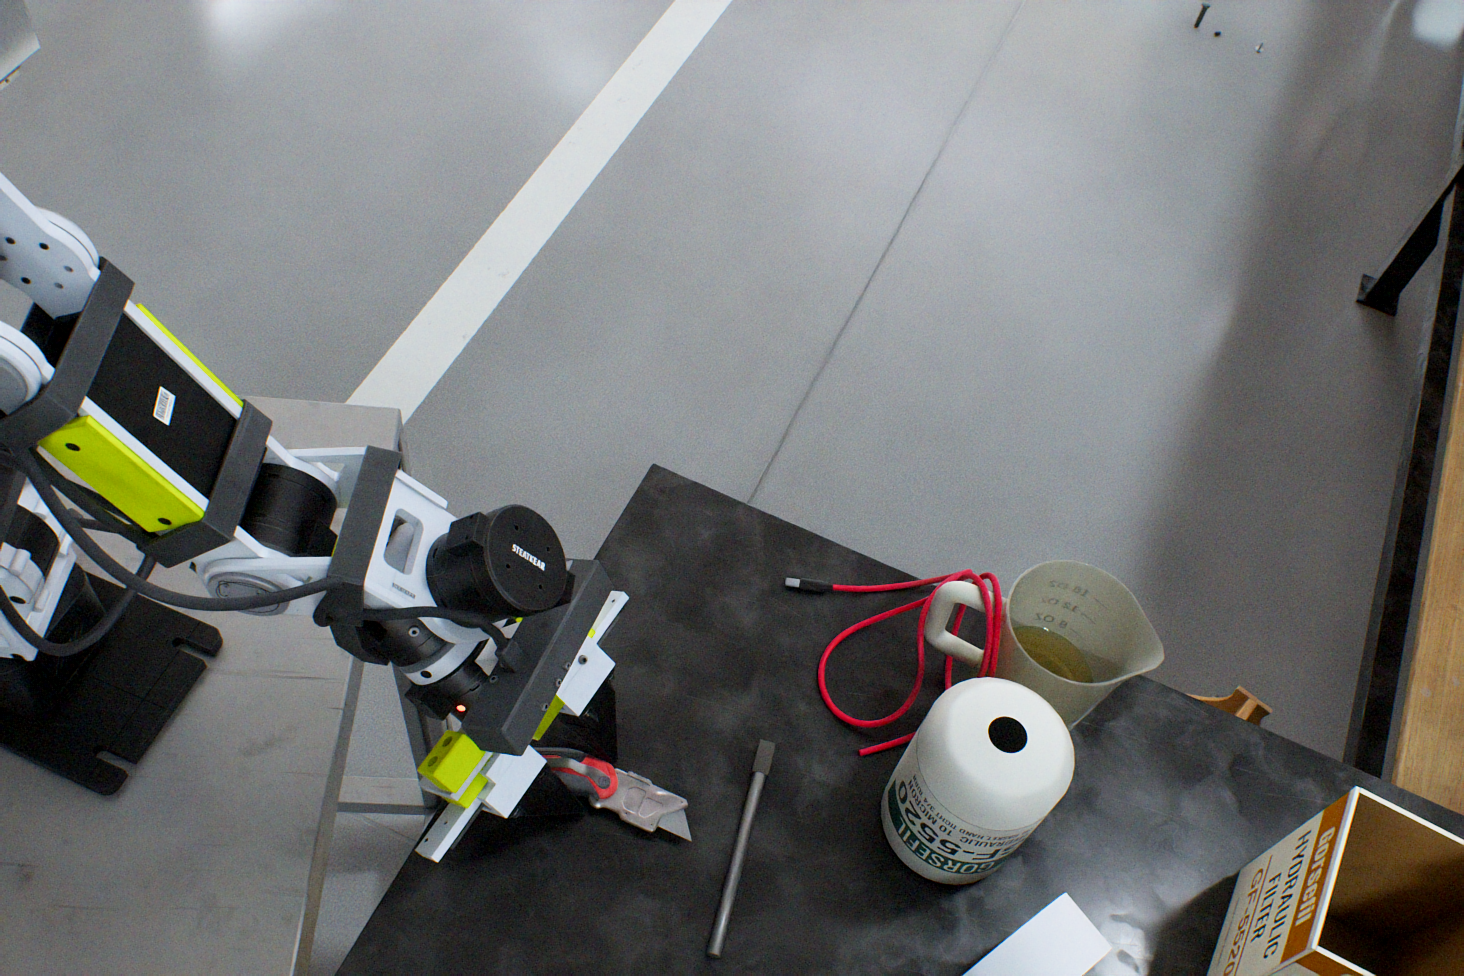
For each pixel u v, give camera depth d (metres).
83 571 0.823
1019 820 0.770
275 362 2.144
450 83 2.552
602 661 0.837
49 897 0.786
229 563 0.669
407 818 1.771
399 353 2.187
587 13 2.719
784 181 2.530
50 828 0.809
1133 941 0.870
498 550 0.692
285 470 0.698
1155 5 3.002
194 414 0.639
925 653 0.966
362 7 2.639
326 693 0.880
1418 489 1.896
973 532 2.146
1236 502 2.251
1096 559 2.149
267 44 2.545
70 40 2.486
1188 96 2.836
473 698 0.774
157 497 0.619
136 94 2.429
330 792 0.856
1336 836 0.766
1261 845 0.919
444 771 0.760
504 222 2.376
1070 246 2.537
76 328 0.571
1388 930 0.872
